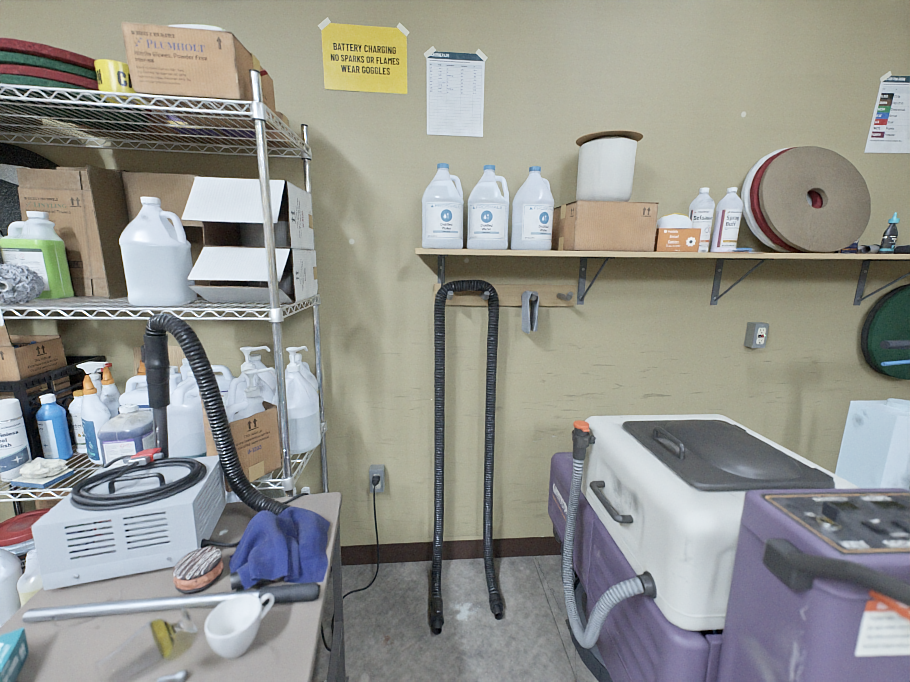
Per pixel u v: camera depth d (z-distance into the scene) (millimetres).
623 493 1088
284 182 1195
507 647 1490
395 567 1854
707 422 1204
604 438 1212
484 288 1557
